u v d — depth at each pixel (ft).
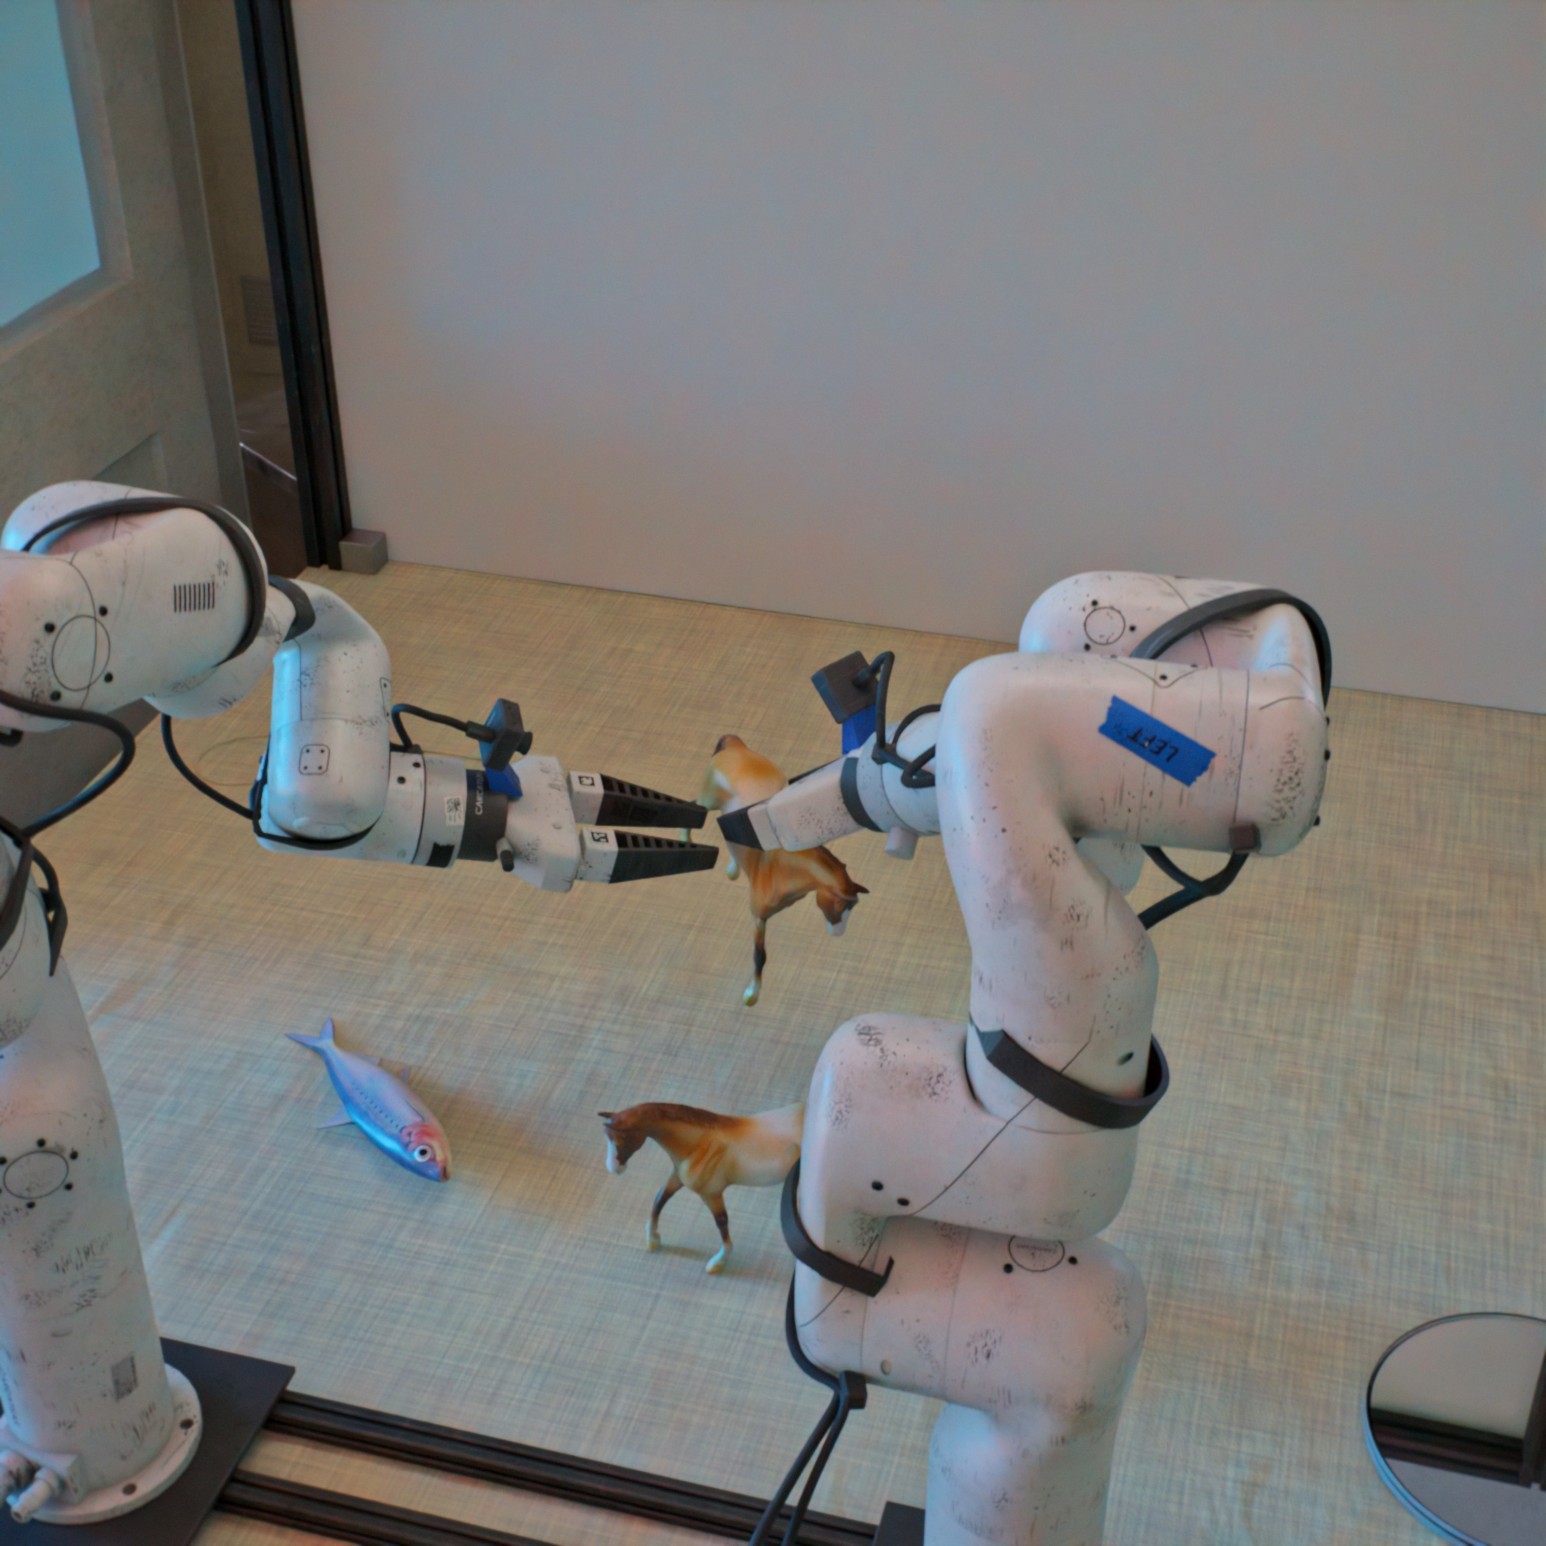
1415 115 6.329
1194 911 6.275
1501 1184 5.345
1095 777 3.272
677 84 6.872
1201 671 3.327
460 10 6.941
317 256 7.494
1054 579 7.397
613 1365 4.867
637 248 7.191
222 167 13.805
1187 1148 5.451
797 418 7.349
